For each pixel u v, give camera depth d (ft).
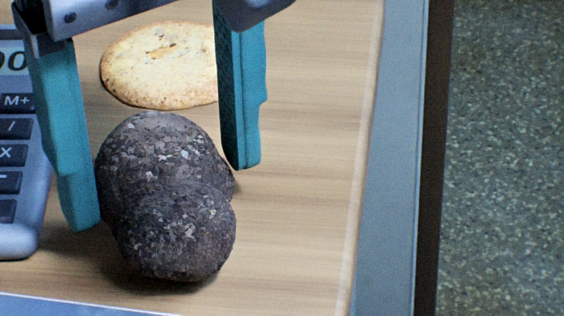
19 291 1.986
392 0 2.606
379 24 2.429
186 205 1.899
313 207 2.089
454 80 6.631
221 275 1.993
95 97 2.304
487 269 5.714
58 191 1.964
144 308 1.952
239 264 2.008
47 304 1.901
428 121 3.252
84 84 2.331
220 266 1.949
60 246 2.050
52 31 1.682
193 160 1.958
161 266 1.902
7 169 2.107
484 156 6.225
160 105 2.266
